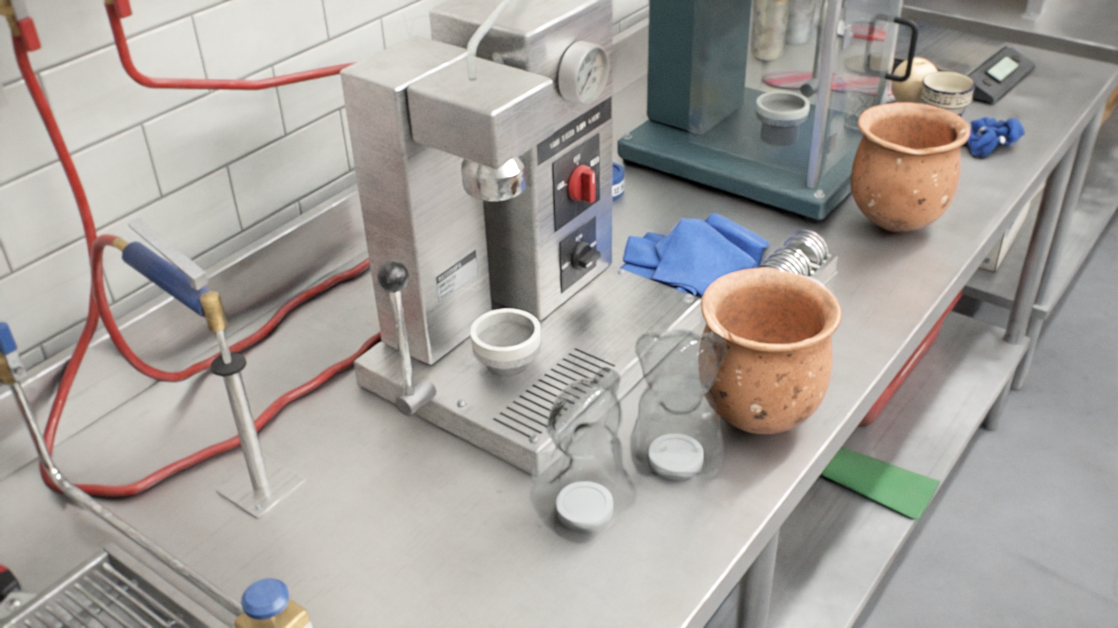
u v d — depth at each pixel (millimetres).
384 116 1123
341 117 1531
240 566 1112
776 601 1850
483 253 1311
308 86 1462
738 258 1516
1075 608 2138
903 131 1593
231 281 1401
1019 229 2782
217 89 1260
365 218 1233
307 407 1311
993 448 2509
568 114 1260
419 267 1221
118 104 1239
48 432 1217
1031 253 2269
